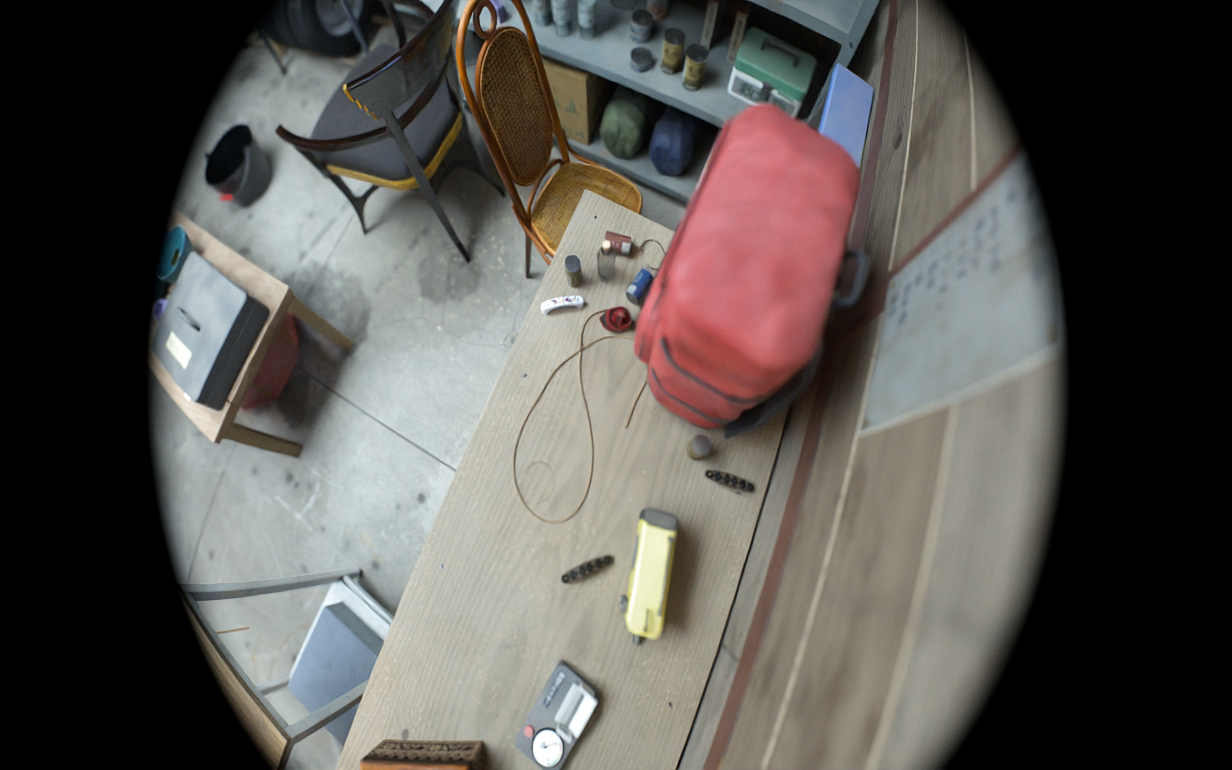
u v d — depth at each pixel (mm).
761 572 686
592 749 683
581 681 691
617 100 1650
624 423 818
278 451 1470
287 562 1491
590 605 741
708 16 1333
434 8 1503
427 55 1006
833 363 692
